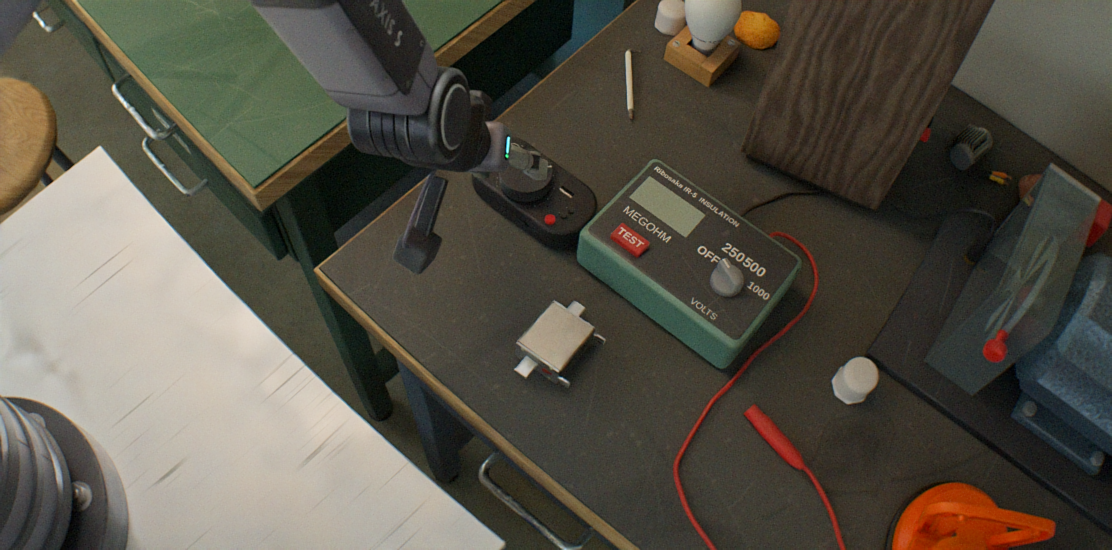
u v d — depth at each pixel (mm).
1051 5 678
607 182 781
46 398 648
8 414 484
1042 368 522
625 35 905
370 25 396
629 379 650
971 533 484
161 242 756
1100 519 491
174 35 868
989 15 746
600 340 662
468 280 721
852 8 589
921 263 684
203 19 882
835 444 593
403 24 429
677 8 886
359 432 631
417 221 567
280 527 578
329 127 776
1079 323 500
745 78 856
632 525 568
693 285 645
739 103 835
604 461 605
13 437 470
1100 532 493
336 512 586
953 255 683
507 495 715
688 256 662
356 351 1160
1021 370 554
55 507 501
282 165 750
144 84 845
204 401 650
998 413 575
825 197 753
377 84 423
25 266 739
